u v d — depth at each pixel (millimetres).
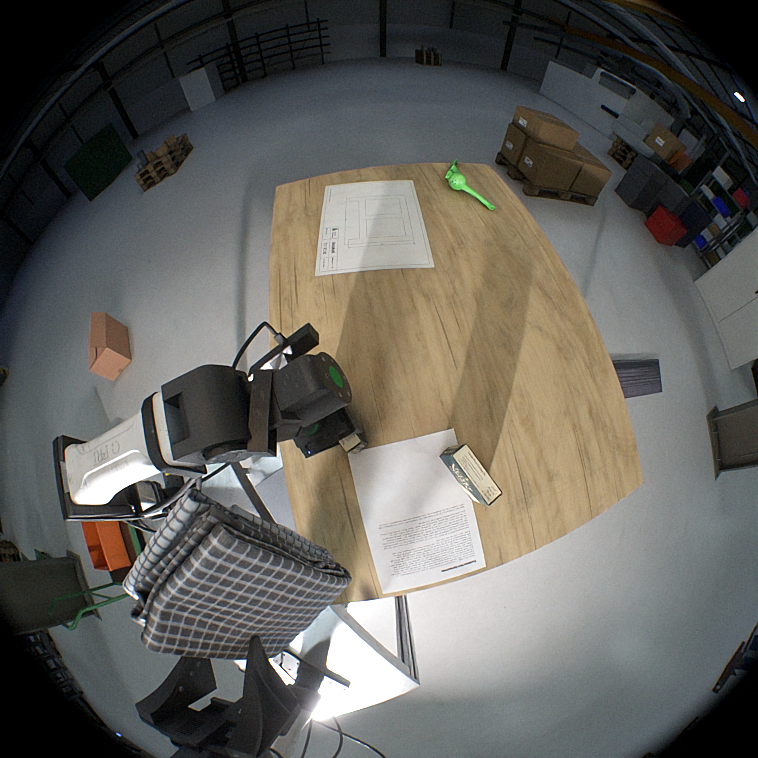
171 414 169
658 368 1579
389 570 414
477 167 785
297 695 242
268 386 211
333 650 383
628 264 1986
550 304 592
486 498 377
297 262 614
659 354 1665
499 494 382
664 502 1266
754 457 791
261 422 197
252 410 199
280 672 343
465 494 461
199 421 163
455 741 632
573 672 840
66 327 1699
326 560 217
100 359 1257
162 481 486
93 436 1338
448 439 492
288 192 717
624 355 1643
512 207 709
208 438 160
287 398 211
